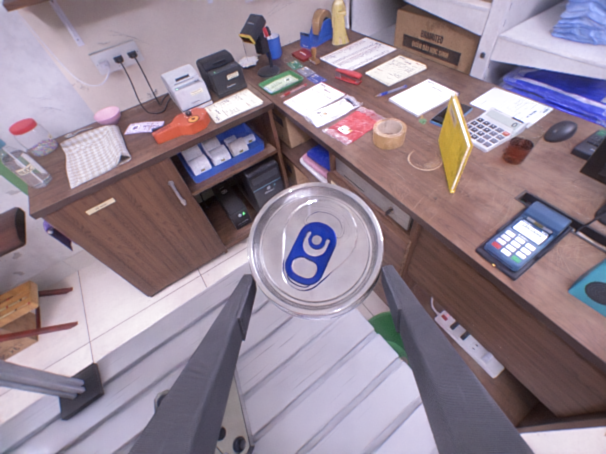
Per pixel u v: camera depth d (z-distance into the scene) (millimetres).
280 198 125
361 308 1398
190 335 520
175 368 495
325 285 114
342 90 1207
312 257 117
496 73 1266
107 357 513
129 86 1310
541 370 749
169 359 499
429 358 81
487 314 817
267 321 520
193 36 1330
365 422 414
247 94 1274
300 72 1343
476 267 686
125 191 1094
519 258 627
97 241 1156
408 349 95
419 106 1060
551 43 990
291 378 459
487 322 836
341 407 428
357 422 415
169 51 1314
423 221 767
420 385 84
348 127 1031
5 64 1056
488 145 886
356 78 1196
